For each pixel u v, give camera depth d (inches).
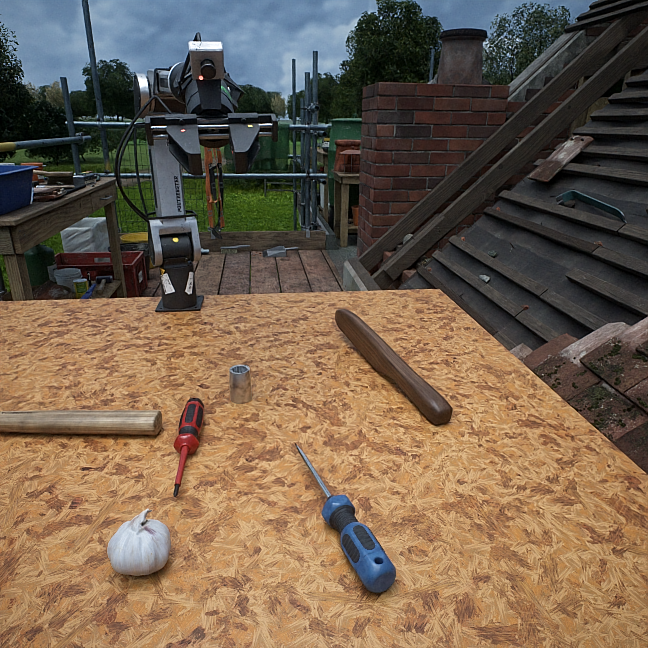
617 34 112.09
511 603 16.31
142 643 14.89
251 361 32.52
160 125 22.97
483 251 84.67
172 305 40.68
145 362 32.18
